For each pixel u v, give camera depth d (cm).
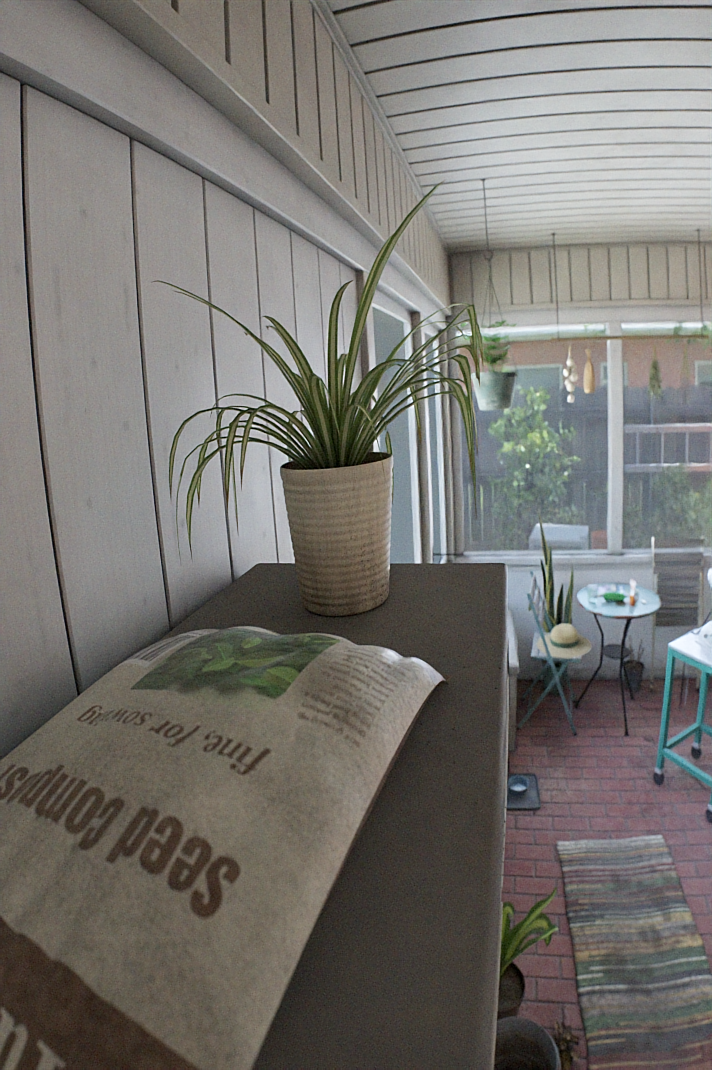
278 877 25.1
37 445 49.0
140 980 20.1
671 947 194.8
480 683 50.1
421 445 289.3
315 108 107.7
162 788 28.4
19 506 46.9
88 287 55.4
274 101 86.9
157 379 68.8
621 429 375.6
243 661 41.3
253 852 26.0
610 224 304.8
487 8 111.6
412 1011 22.3
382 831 33.9
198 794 28.1
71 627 53.5
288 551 111.9
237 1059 18.2
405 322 270.3
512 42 125.7
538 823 281.7
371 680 40.1
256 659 41.8
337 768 31.8
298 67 97.7
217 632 47.9
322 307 133.5
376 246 176.9
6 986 19.2
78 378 54.5
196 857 25.1
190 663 41.1
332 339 59.5
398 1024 21.8
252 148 88.9
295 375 77.7
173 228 71.0
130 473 63.6
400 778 38.8
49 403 50.5
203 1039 18.5
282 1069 20.1
